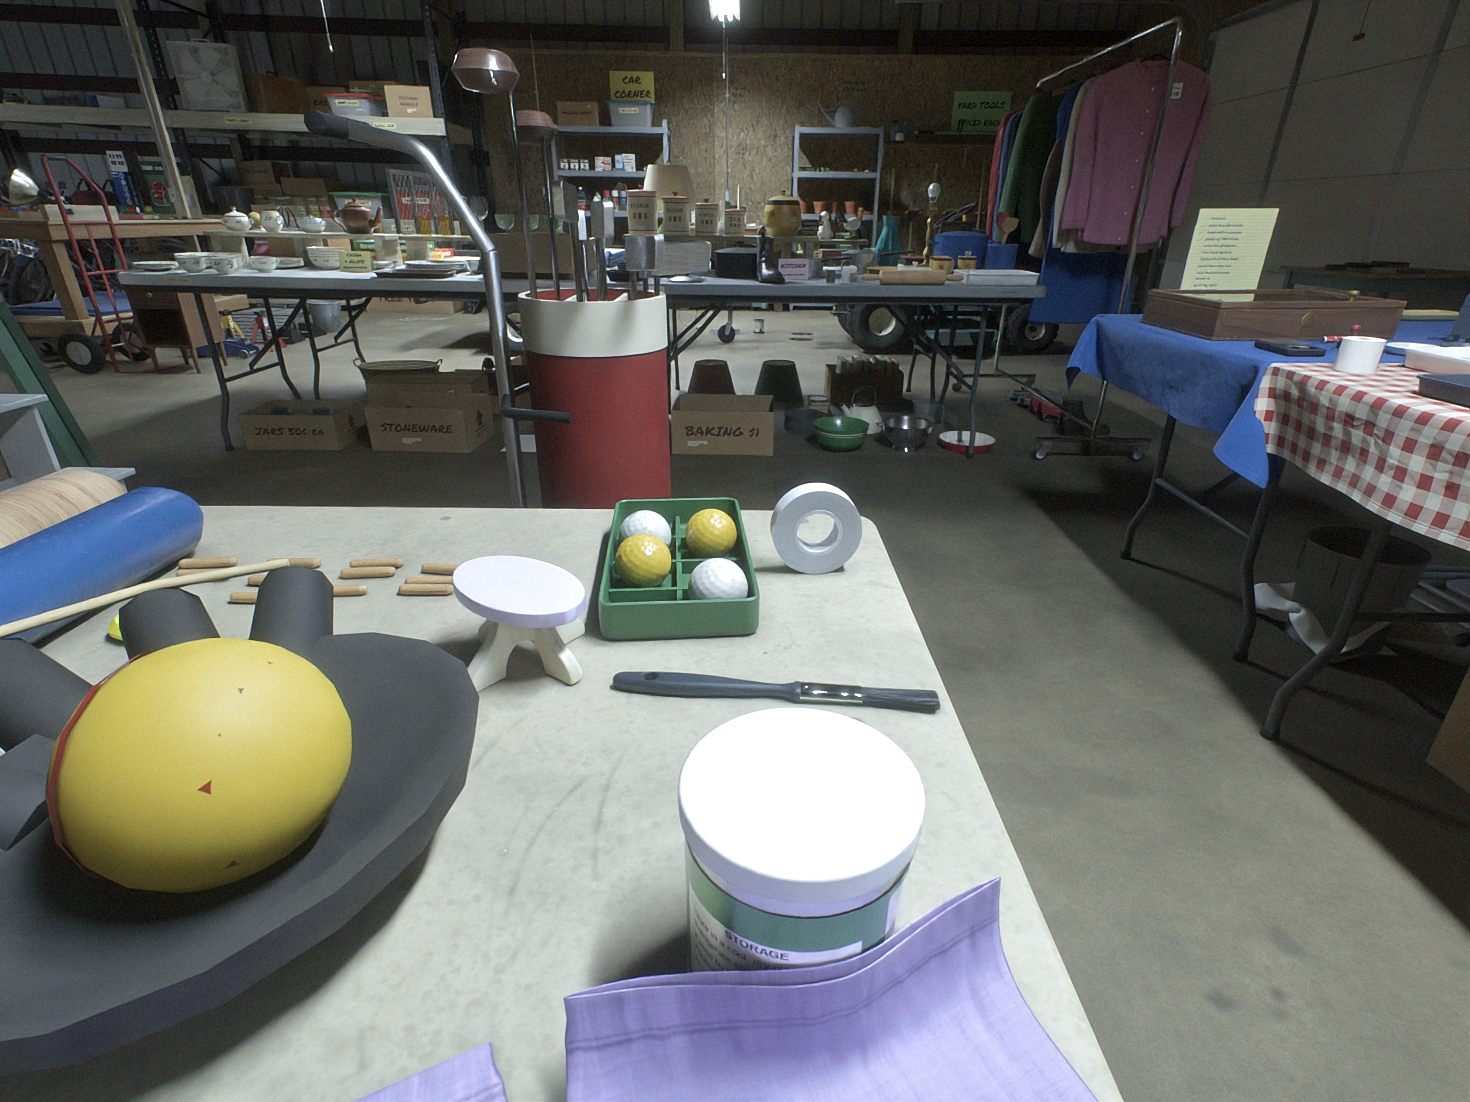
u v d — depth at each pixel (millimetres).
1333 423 1331
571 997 243
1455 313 2106
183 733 264
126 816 257
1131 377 1992
